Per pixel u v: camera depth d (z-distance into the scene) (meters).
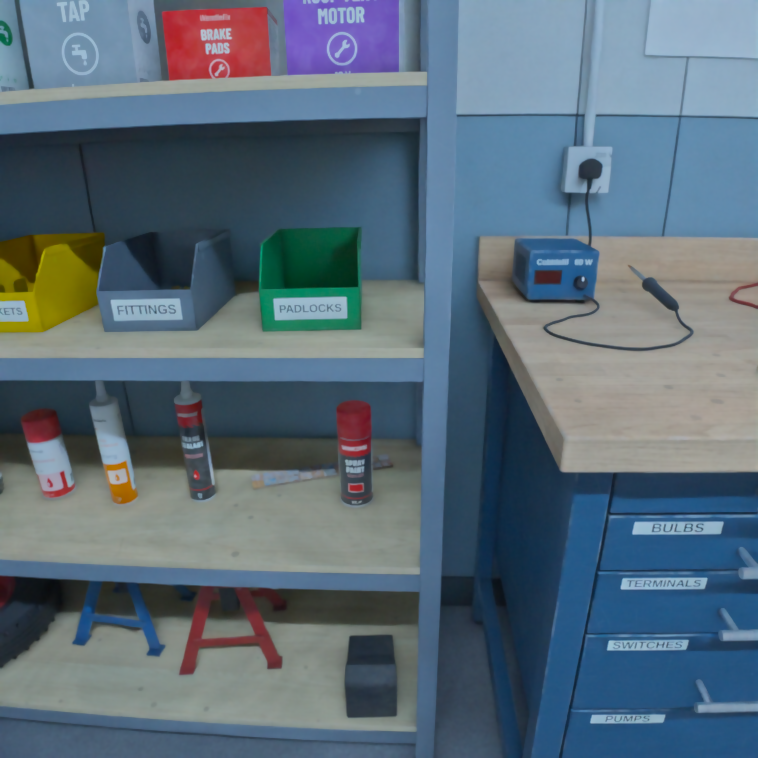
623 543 0.610
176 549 0.943
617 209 1.096
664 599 0.638
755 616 0.643
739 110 1.014
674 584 0.628
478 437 1.303
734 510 0.587
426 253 0.702
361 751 1.117
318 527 0.997
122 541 0.963
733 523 0.594
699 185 1.070
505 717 1.017
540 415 0.607
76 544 0.954
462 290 1.173
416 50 1.007
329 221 1.132
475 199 1.103
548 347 0.748
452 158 0.658
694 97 1.011
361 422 0.989
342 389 1.273
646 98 1.017
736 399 0.582
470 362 1.233
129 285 0.928
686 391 0.604
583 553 0.610
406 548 0.940
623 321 0.858
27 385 1.308
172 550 0.940
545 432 0.584
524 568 1.000
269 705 1.091
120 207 1.140
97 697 1.102
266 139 1.078
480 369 1.238
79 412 1.329
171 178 1.114
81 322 0.903
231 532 0.986
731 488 0.577
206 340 0.800
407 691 1.118
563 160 1.059
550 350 0.737
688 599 0.636
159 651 1.209
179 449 1.271
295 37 0.701
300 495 1.093
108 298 0.828
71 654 1.203
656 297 0.901
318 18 0.690
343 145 1.076
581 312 0.909
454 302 1.184
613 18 0.970
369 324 0.861
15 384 1.309
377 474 1.161
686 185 1.071
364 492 1.045
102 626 1.281
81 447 1.283
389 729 1.050
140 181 1.118
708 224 1.097
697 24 0.961
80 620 1.231
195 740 1.139
